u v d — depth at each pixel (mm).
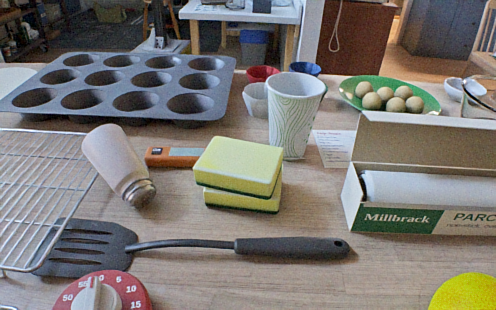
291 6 2024
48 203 386
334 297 304
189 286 308
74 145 485
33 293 291
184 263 329
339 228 374
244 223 376
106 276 283
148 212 383
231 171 353
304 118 424
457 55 3688
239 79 700
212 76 632
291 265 332
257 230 368
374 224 361
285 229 371
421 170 384
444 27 3481
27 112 495
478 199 345
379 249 352
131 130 523
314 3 1691
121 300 266
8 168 405
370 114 344
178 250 341
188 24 4360
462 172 383
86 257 320
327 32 1962
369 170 387
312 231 370
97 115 494
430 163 380
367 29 1937
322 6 1698
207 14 1796
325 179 444
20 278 302
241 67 3160
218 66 705
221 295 298
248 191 359
